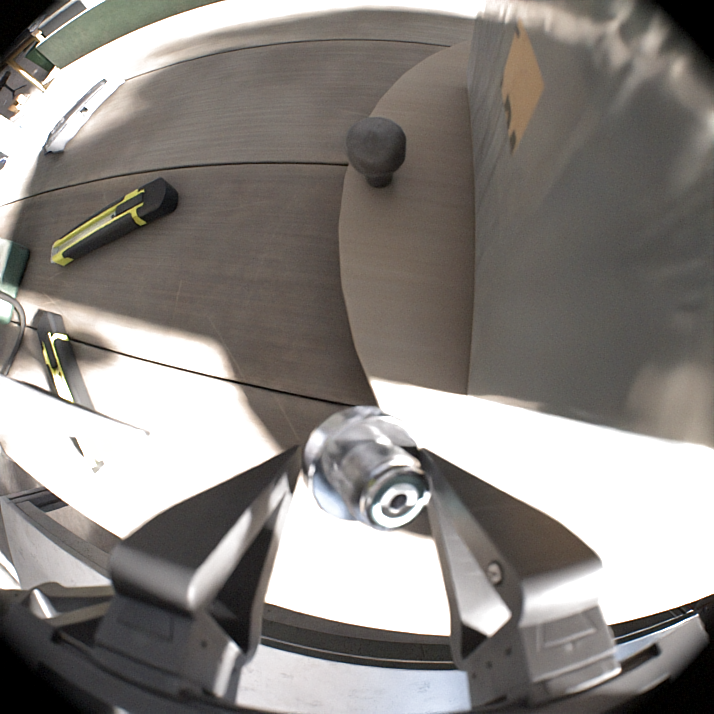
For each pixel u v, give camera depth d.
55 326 0.251
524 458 0.170
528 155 0.087
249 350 0.242
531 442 0.171
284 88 0.263
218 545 0.057
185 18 0.307
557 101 0.061
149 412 0.248
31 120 0.345
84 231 0.259
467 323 0.180
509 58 0.090
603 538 0.158
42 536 0.317
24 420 0.061
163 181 0.243
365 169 0.162
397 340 0.184
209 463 0.239
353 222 0.192
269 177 0.253
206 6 0.305
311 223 0.245
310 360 0.236
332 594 0.219
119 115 0.293
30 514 0.350
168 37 0.304
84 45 0.317
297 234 0.246
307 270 0.242
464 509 0.075
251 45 0.277
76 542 0.346
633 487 0.158
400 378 0.182
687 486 0.151
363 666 0.258
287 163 0.257
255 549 0.086
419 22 0.257
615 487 0.160
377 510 0.091
